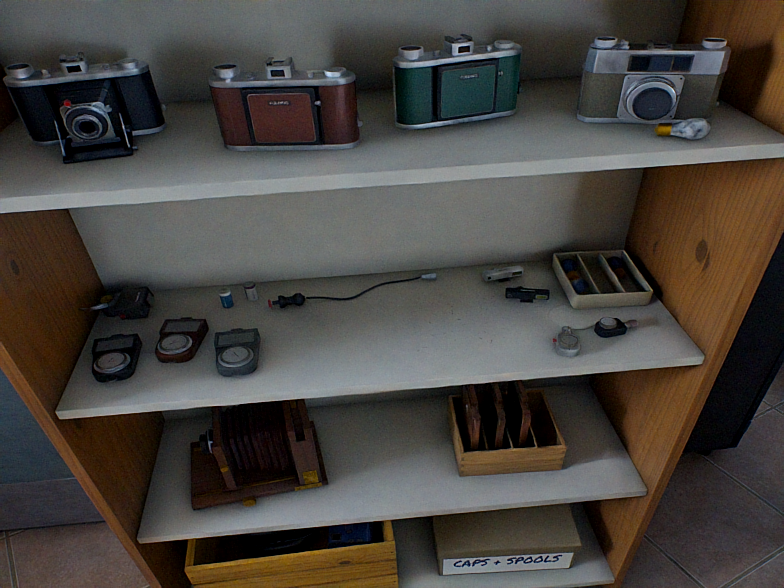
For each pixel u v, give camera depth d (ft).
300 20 2.541
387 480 3.648
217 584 3.855
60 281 2.858
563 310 3.101
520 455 3.534
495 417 3.484
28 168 2.165
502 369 2.765
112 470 3.193
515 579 4.220
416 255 3.395
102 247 3.186
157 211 3.074
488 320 3.059
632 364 2.780
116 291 3.381
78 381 2.810
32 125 2.274
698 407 2.974
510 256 3.456
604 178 3.171
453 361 2.822
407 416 4.059
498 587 4.179
